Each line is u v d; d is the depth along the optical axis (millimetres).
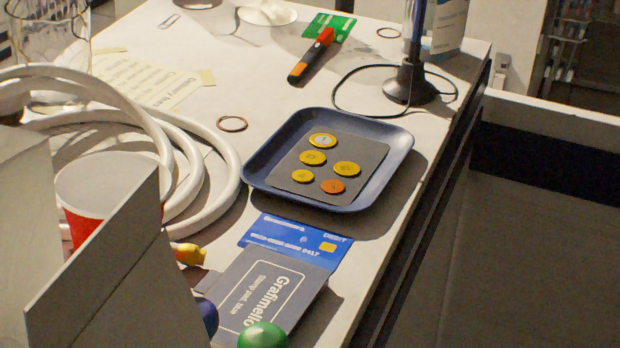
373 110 928
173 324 455
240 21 1107
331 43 1067
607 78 3165
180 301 466
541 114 1136
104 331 406
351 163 821
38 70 820
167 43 1038
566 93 3041
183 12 1120
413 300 978
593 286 1234
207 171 808
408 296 927
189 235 718
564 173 1162
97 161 619
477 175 1216
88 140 839
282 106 923
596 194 1158
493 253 1273
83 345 391
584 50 3366
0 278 423
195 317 477
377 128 875
